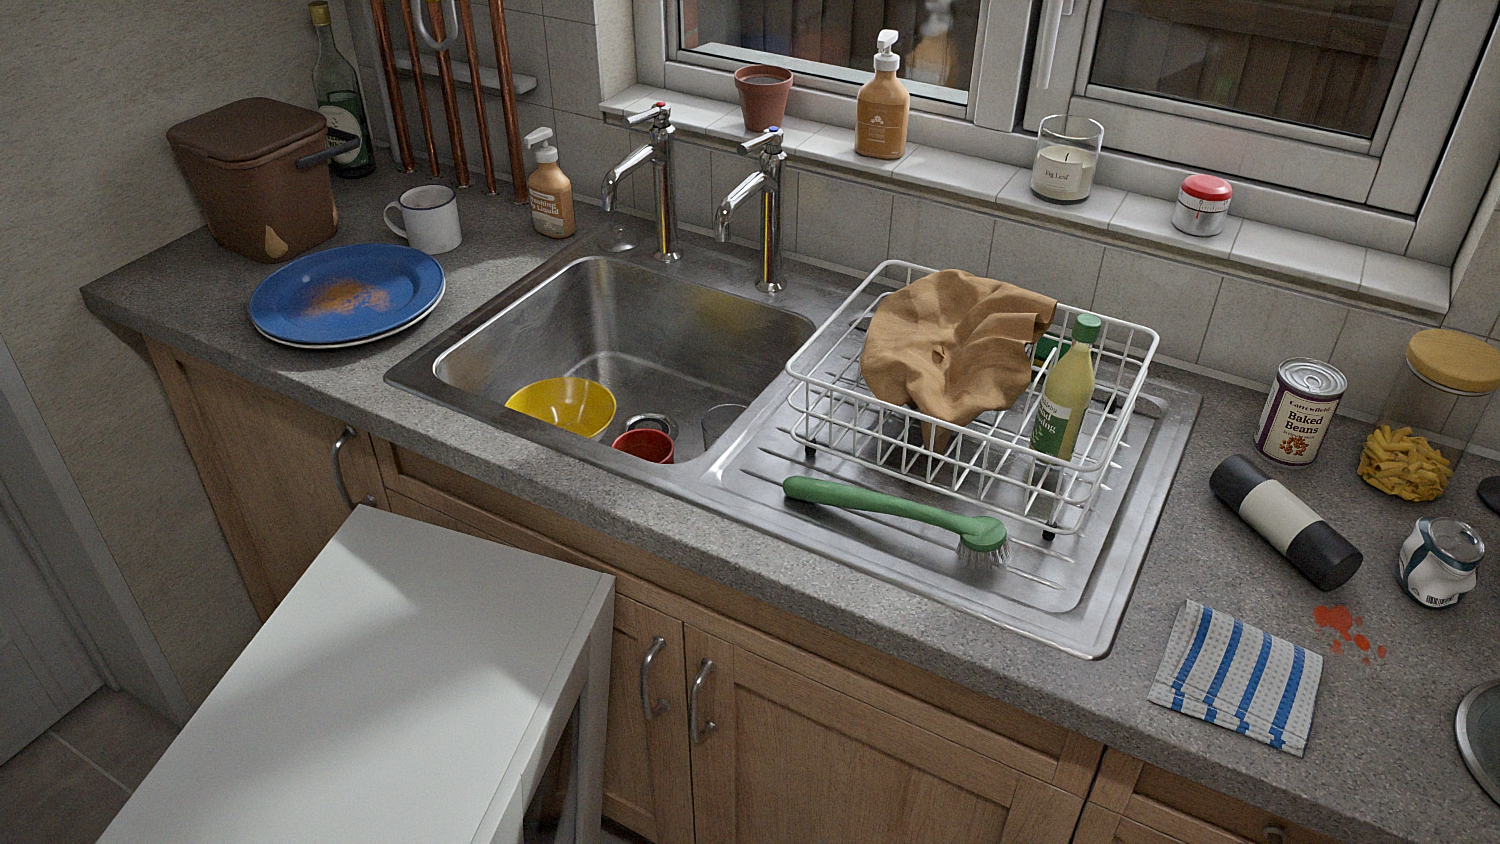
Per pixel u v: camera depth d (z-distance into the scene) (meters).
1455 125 1.172
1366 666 0.993
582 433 1.520
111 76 1.492
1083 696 0.968
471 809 1.041
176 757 1.039
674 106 1.625
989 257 1.453
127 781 1.906
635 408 1.587
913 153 1.488
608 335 1.685
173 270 1.588
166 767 1.029
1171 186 1.366
